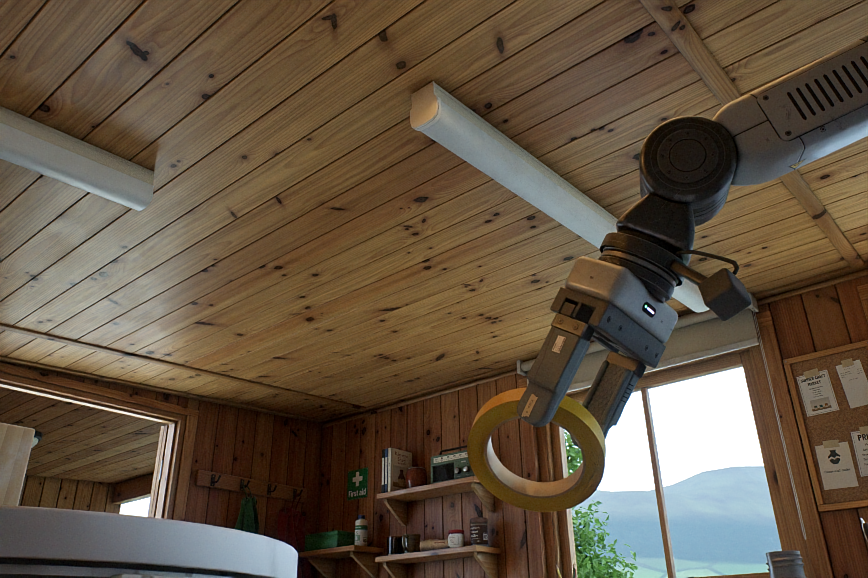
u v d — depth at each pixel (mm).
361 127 1631
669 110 1631
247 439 3669
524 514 3042
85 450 4435
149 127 1593
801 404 2459
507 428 3242
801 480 2382
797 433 2437
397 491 3323
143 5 1279
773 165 552
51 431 3973
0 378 2863
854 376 2380
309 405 3753
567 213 1855
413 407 3668
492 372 3351
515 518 3063
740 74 1530
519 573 2966
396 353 3067
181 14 1302
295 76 1467
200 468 3419
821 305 2532
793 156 547
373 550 3431
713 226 2157
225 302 2487
